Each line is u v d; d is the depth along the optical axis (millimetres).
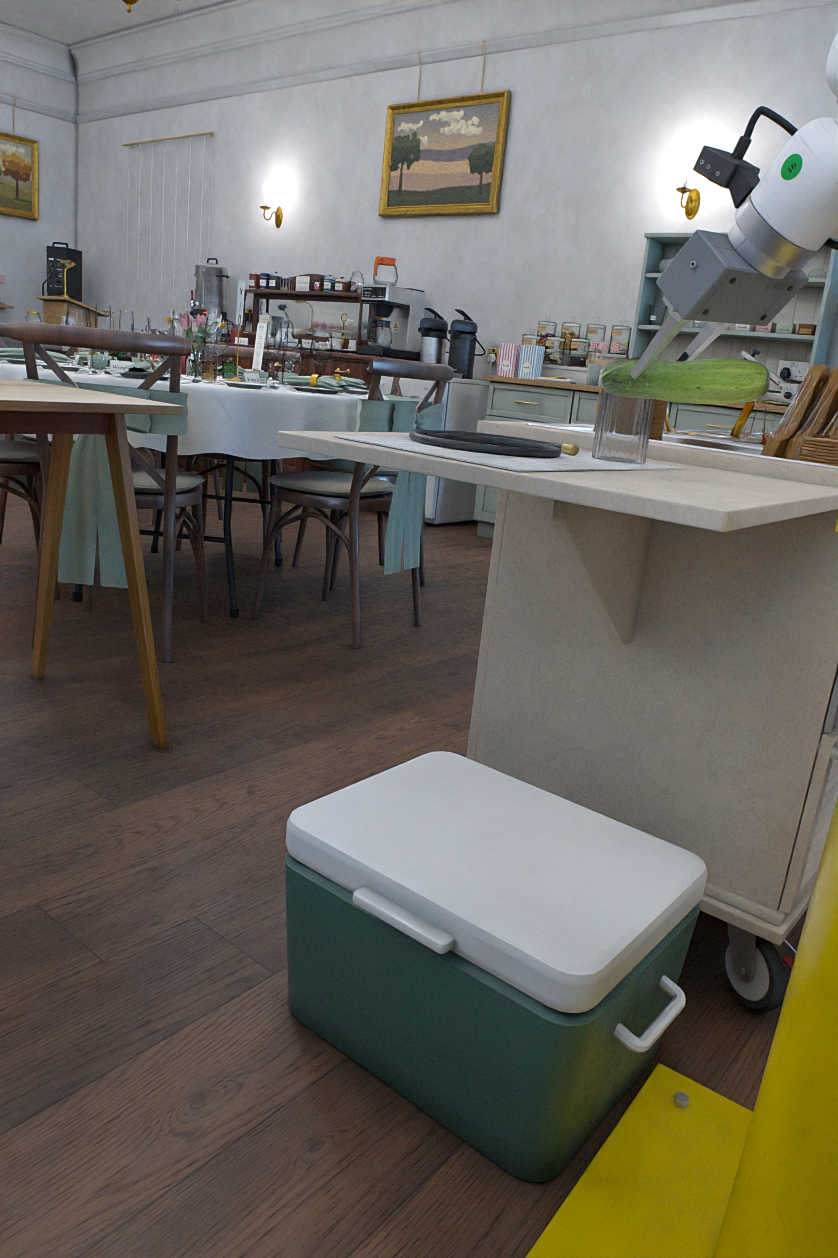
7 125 7136
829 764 1163
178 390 2318
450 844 1108
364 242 5774
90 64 7242
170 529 2455
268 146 6181
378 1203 944
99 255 7645
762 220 742
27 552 3588
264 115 6159
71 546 2401
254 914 1421
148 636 1933
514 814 1202
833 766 1218
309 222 6049
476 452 985
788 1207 765
